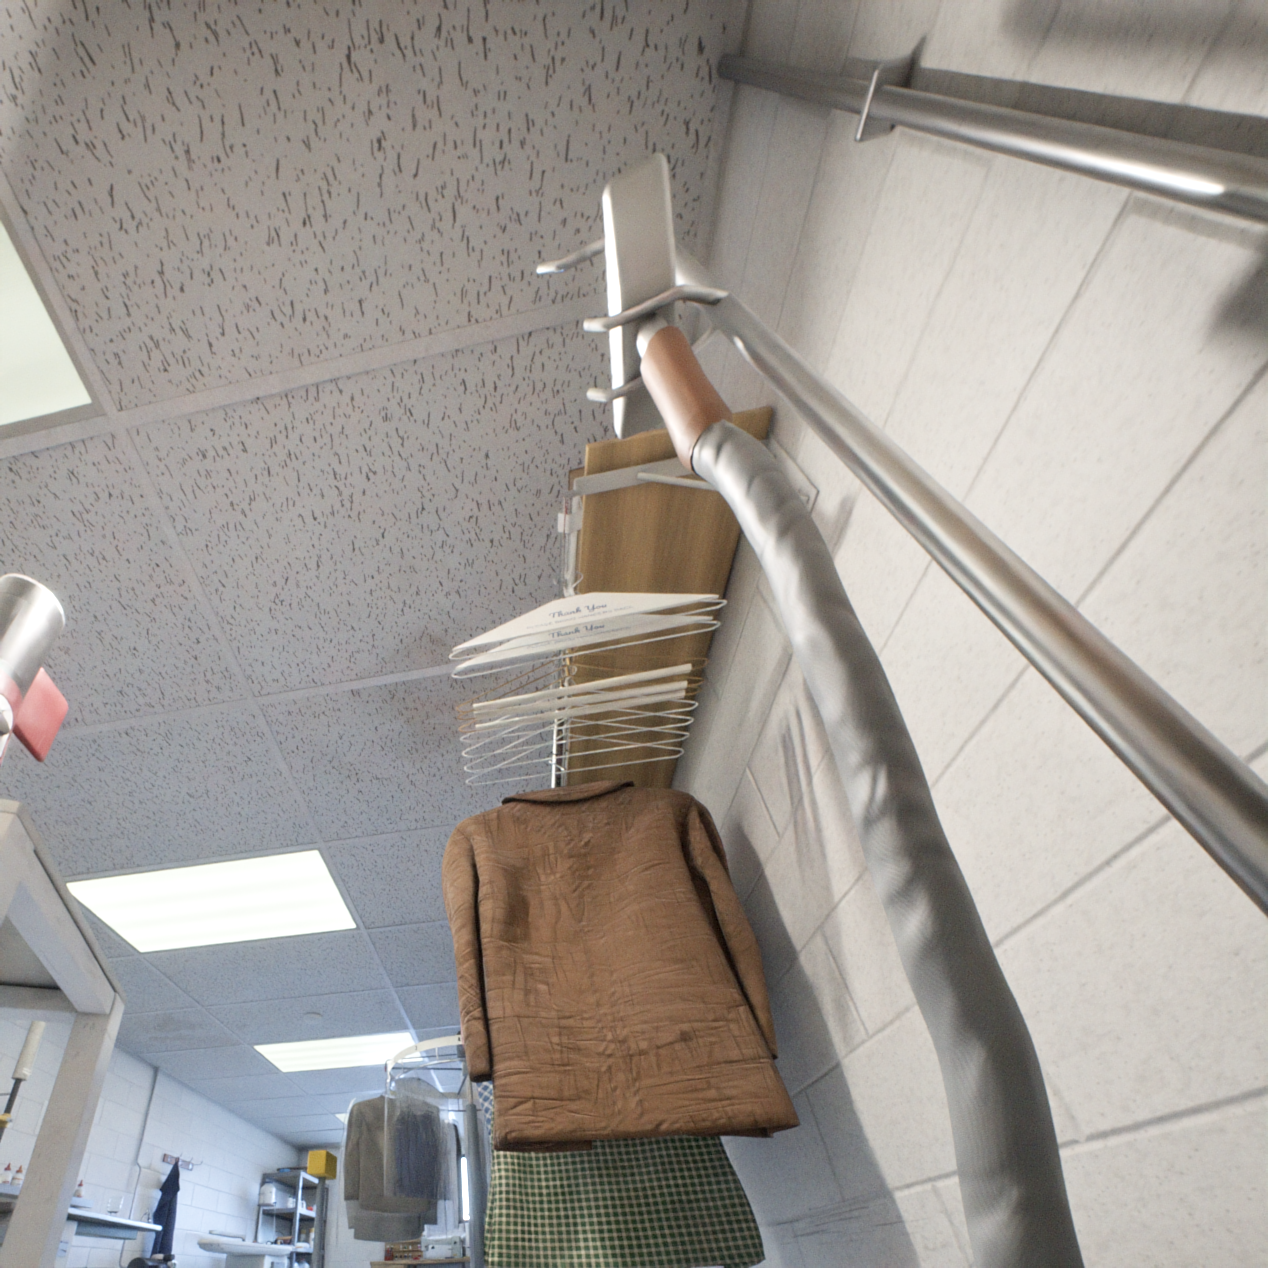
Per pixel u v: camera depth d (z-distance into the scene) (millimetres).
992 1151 184
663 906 926
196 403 1109
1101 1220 465
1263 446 327
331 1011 3559
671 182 903
